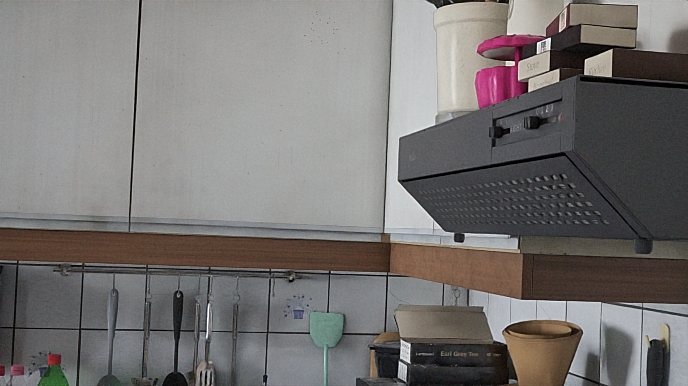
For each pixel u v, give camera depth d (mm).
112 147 2086
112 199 2083
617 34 887
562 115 824
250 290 2457
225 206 2132
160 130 2108
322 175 2178
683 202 816
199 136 2124
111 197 2083
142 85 2102
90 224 2087
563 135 820
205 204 2123
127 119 2094
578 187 853
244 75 2148
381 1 2217
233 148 2139
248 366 2451
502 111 969
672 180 815
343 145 2190
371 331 2518
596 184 817
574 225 938
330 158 2183
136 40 2102
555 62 914
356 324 2511
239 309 2450
